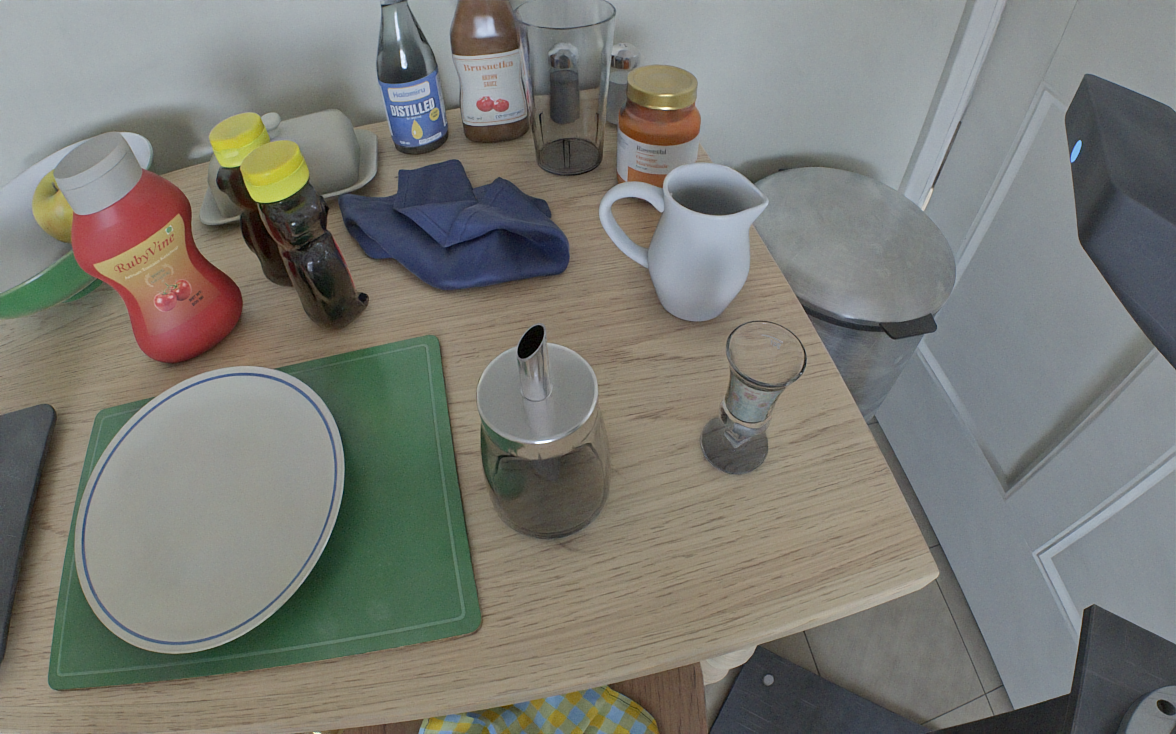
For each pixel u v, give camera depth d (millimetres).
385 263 486
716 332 436
